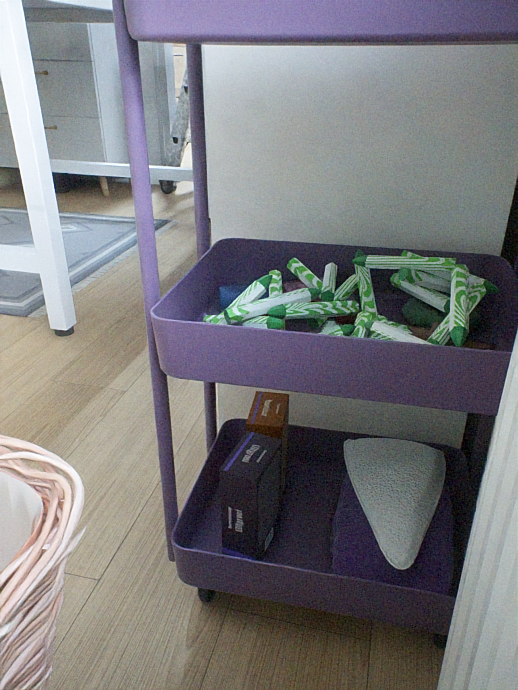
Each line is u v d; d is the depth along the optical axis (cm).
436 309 69.8
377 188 77.9
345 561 70.4
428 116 72.5
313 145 77.4
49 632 51.3
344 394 54.0
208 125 79.6
